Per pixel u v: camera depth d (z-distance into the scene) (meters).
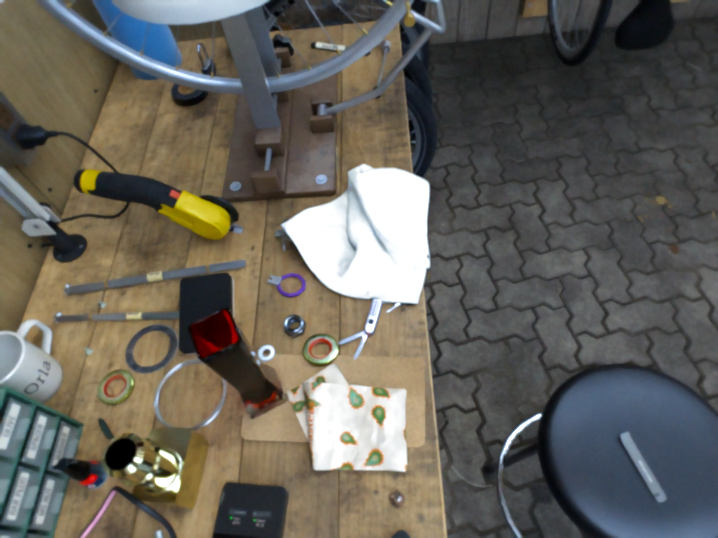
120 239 0.888
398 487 0.626
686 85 2.195
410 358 0.708
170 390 0.725
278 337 0.752
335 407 0.659
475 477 1.455
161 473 0.565
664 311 1.662
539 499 1.409
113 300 0.817
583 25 2.445
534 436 1.499
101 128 1.047
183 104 1.051
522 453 1.164
